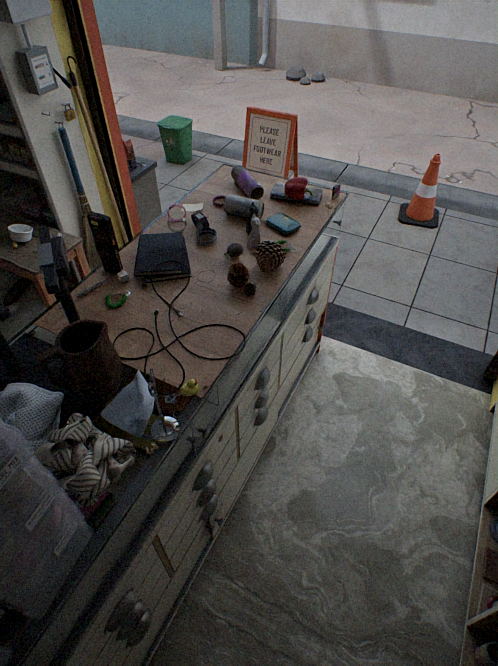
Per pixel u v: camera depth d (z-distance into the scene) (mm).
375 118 4793
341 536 1723
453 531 1735
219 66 5978
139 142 4344
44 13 1817
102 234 1255
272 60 6005
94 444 896
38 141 2083
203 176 3836
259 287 1313
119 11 6552
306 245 1465
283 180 1785
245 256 1422
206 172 3889
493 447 1851
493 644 1332
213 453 1253
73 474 880
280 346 1563
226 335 1174
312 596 1576
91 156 2426
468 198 3578
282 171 3483
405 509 1797
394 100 5198
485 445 2001
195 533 1362
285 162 3435
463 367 2325
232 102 5140
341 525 1752
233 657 1450
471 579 1540
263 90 5441
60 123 2119
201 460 1175
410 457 1960
